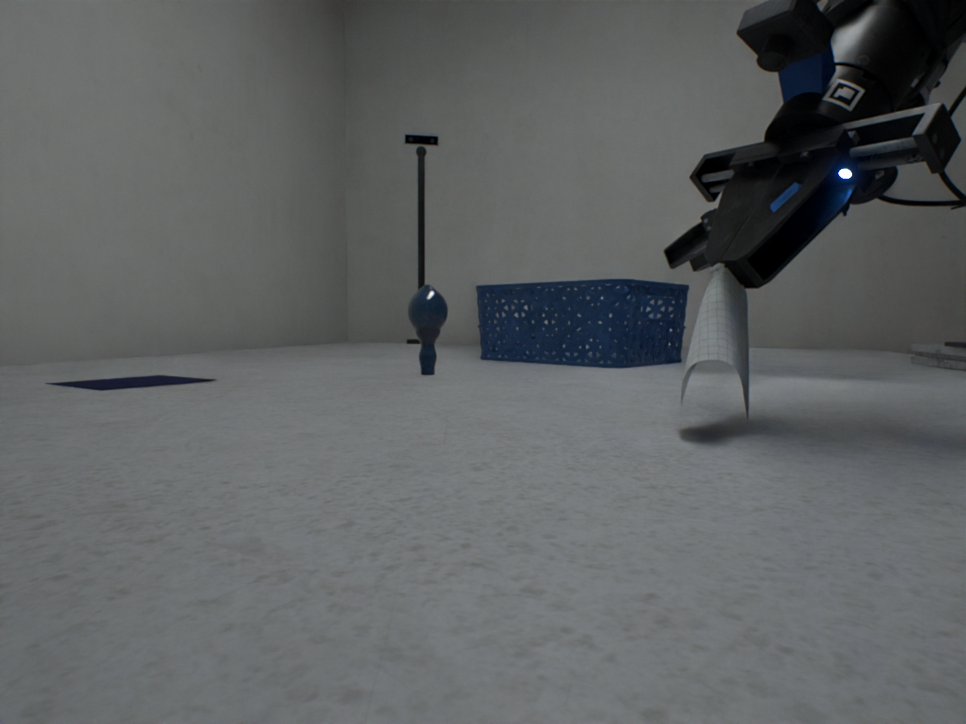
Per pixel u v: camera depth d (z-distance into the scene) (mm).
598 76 1692
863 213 1567
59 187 941
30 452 280
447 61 1784
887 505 206
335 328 1830
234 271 1359
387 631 121
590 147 1709
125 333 1069
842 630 122
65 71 947
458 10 1768
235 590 139
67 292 958
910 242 1547
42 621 124
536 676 106
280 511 196
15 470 247
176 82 1176
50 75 923
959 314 1533
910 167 1537
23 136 884
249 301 1415
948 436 332
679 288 886
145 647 114
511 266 1780
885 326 1572
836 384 608
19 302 883
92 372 697
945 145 300
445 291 1829
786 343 1627
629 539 172
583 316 823
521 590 139
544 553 162
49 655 111
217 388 543
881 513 197
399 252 1854
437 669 108
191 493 215
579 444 305
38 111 905
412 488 223
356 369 760
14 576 145
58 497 210
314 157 1689
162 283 1151
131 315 1081
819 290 1601
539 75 1728
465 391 530
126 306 1070
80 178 976
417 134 1554
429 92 1802
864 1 362
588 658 111
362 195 1869
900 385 602
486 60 1759
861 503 208
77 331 977
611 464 263
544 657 112
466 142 1787
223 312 1326
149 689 101
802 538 174
